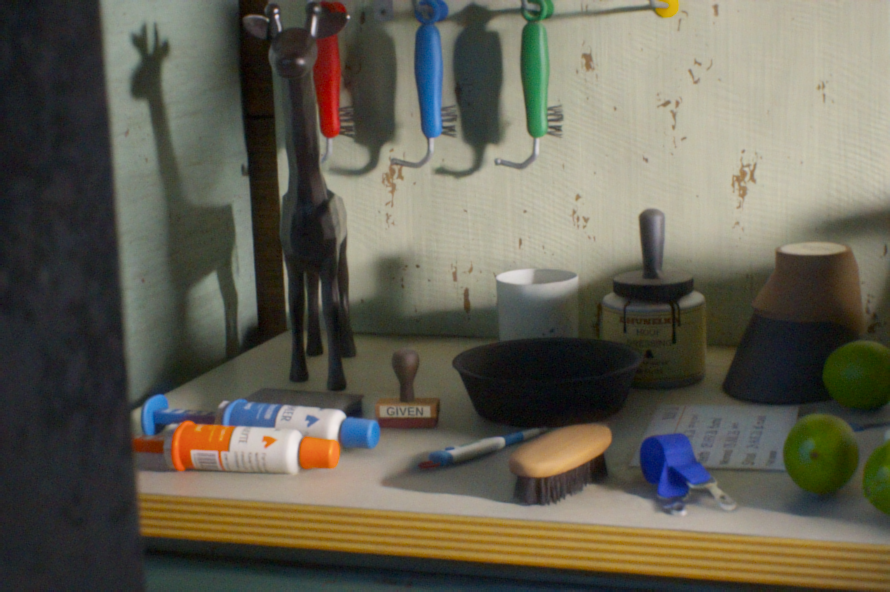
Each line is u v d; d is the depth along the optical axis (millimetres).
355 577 1611
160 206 2031
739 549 1473
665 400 1860
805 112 1989
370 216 2171
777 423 1755
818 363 1827
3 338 368
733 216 2035
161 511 1636
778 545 1462
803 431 1532
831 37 1966
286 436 1659
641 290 1897
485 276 2140
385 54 2129
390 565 1609
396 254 2170
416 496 1593
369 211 2171
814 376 1825
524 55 2033
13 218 370
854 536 1451
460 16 2092
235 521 1614
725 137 2022
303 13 2152
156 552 1686
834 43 1967
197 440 1675
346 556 1621
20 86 371
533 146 2055
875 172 1978
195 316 2111
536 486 1560
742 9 1991
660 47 2026
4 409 369
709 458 1657
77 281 393
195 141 2100
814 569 1456
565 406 1764
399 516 1563
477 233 2133
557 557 1524
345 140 2164
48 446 384
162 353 2044
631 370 1791
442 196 2138
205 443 1672
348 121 2122
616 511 1533
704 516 1512
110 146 403
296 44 1853
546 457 1551
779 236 2023
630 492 1580
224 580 1653
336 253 1946
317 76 2114
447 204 2138
